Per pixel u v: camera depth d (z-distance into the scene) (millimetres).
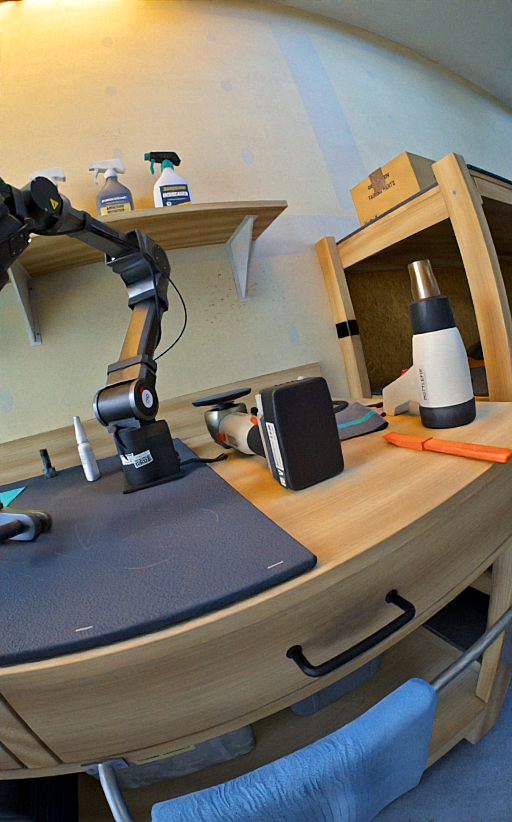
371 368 1090
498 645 404
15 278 615
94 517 382
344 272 1042
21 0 586
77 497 480
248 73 941
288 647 242
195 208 666
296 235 1000
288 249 989
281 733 501
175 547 276
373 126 1148
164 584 220
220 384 915
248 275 943
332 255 970
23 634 164
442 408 439
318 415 380
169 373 866
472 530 329
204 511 346
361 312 1077
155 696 200
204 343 899
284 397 364
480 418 440
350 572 226
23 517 319
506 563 394
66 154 741
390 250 1088
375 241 829
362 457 430
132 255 530
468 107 1495
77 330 779
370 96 1156
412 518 252
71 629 172
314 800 170
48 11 641
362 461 416
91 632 169
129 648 169
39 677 145
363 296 1081
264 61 965
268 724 531
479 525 334
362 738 197
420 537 294
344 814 182
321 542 257
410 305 460
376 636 232
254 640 231
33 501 495
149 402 484
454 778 371
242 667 227
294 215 998
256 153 952
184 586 214
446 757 434
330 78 1077
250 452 538
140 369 490
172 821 133
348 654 222
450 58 1365
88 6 696
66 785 336
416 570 294
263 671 234
